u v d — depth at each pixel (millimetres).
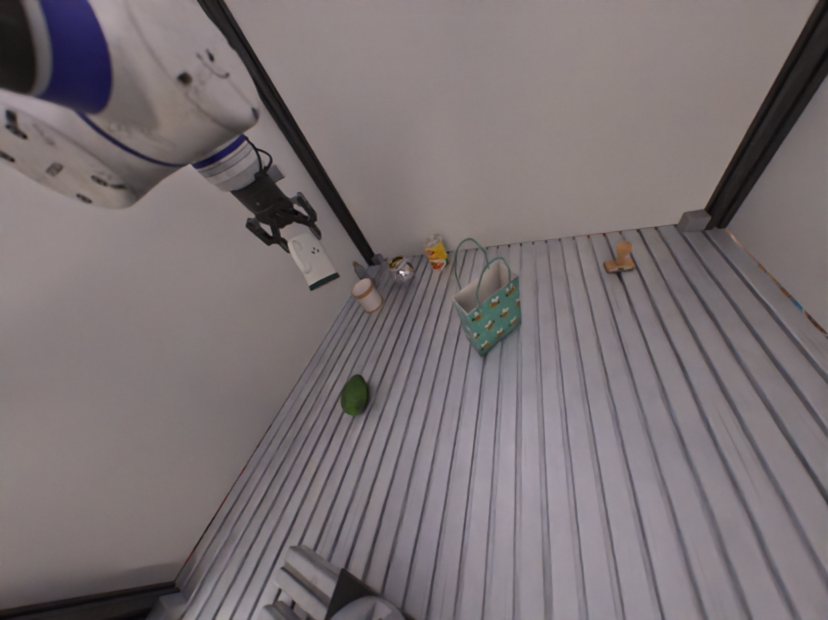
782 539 256
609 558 295
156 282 434
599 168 545
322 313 782
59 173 223
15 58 136
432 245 750
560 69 445
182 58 184
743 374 356
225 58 220
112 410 386
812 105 366
